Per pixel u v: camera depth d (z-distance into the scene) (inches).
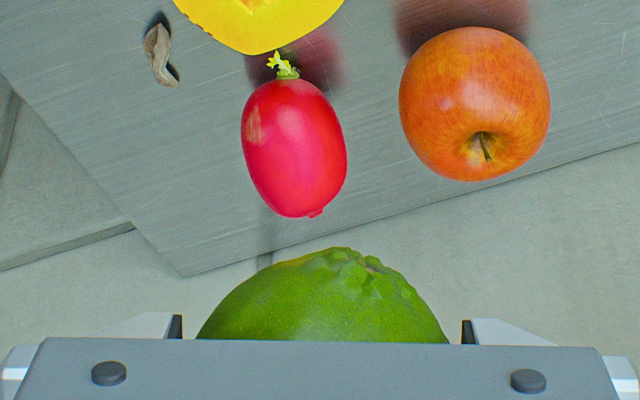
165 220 24.35
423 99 19.61
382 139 22.72
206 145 22.81
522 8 20.48
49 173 30.59
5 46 21.03
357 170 23.32
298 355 8.63
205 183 23.57
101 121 22.35
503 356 8.65
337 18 20.62
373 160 23.13
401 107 20.23
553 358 8.63
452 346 8.78
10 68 21.40
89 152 22.93
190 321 25.17
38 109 22.12
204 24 18.77
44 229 29.24
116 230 28.31
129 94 21.86
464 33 19.96
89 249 28.00
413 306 10.60
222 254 25.13
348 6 20.43
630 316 20.82
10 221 30.02
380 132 22.59
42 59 21.25
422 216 24.32
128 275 26.87
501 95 19.28
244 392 8.15
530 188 23.58
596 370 8.47
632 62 21.36
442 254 23.47
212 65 21.37
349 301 10.21
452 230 23.75
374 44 21.04
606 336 20.77
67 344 8.75
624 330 20.70
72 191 29.72
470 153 20.03
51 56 21.20
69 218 29.09
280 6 18.53
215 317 10.71
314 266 10.57
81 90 21.79
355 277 10.46
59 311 27.09
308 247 25.13
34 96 21.89
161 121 22.35
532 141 19.65
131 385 8.22
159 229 24.55
